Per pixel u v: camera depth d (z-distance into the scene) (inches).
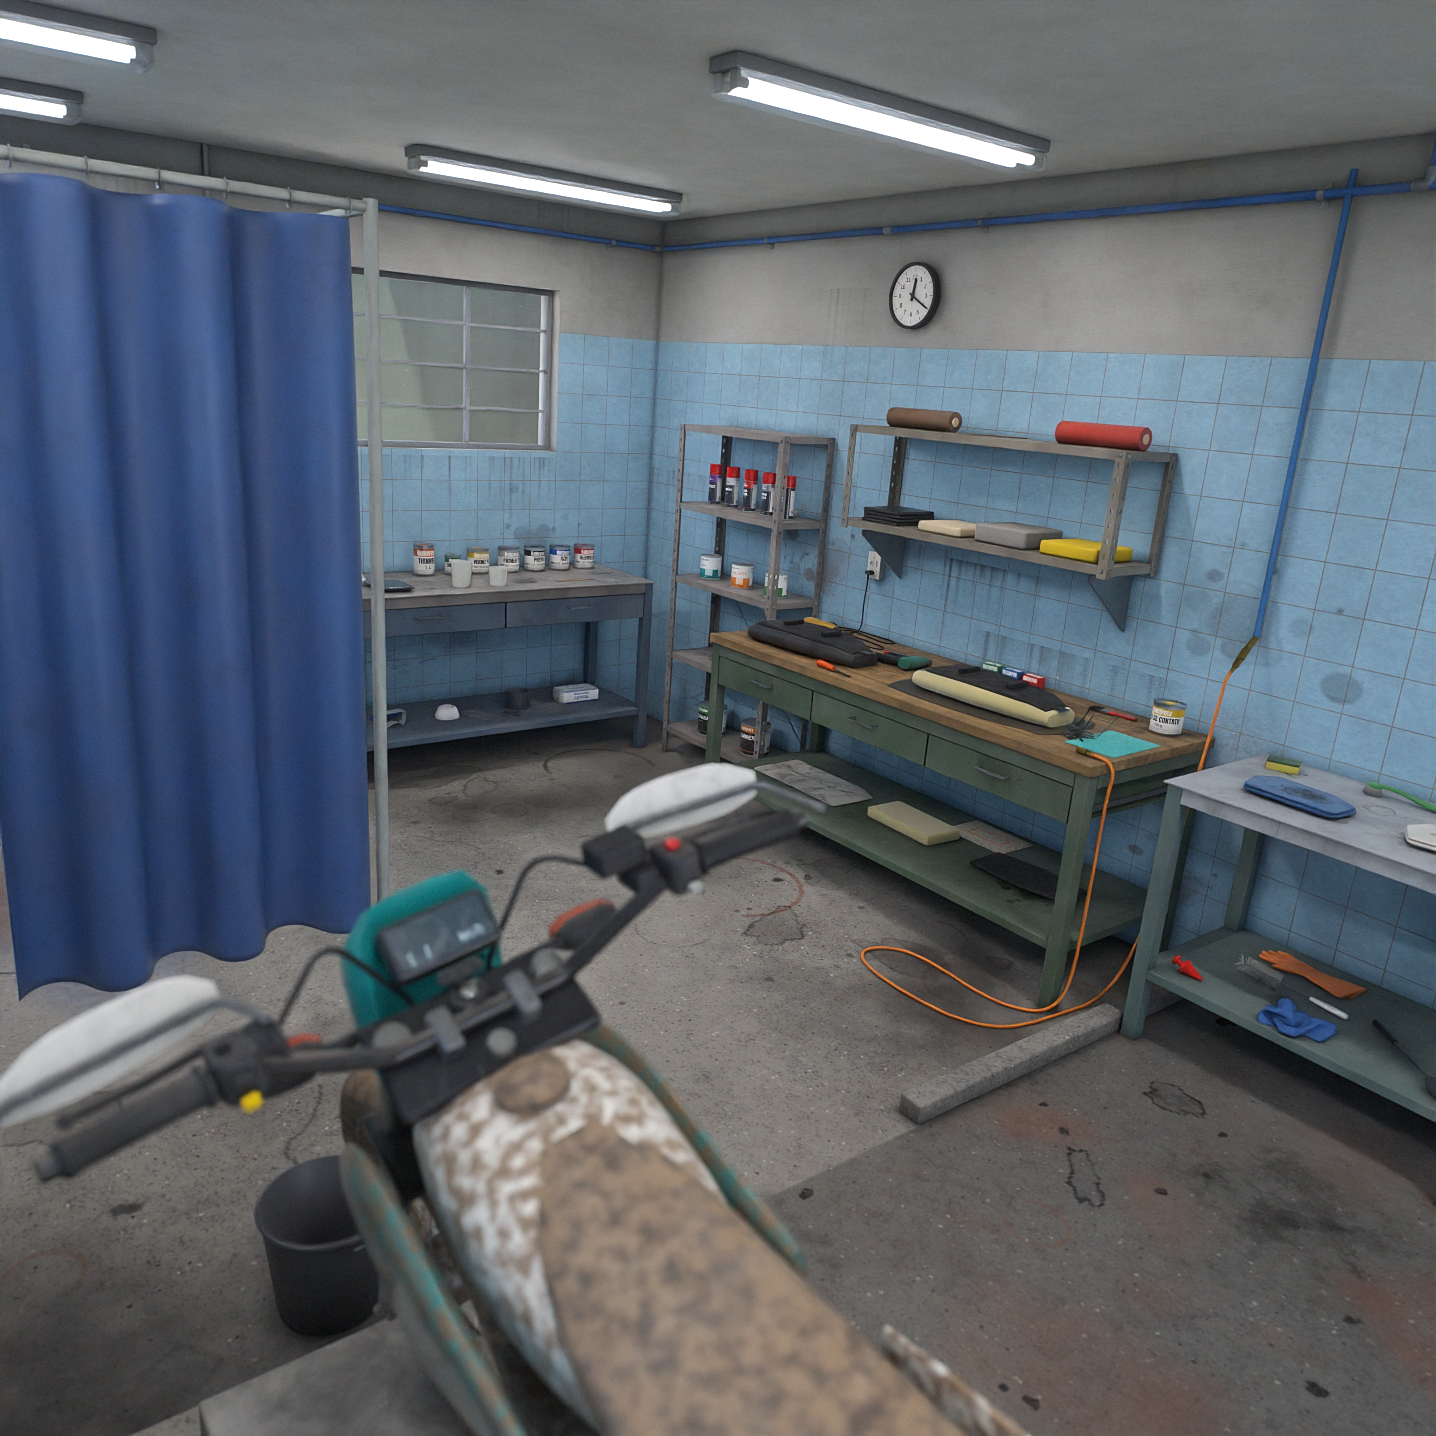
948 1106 124.76
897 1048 136.54
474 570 225.48
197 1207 103.55
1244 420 144.48
